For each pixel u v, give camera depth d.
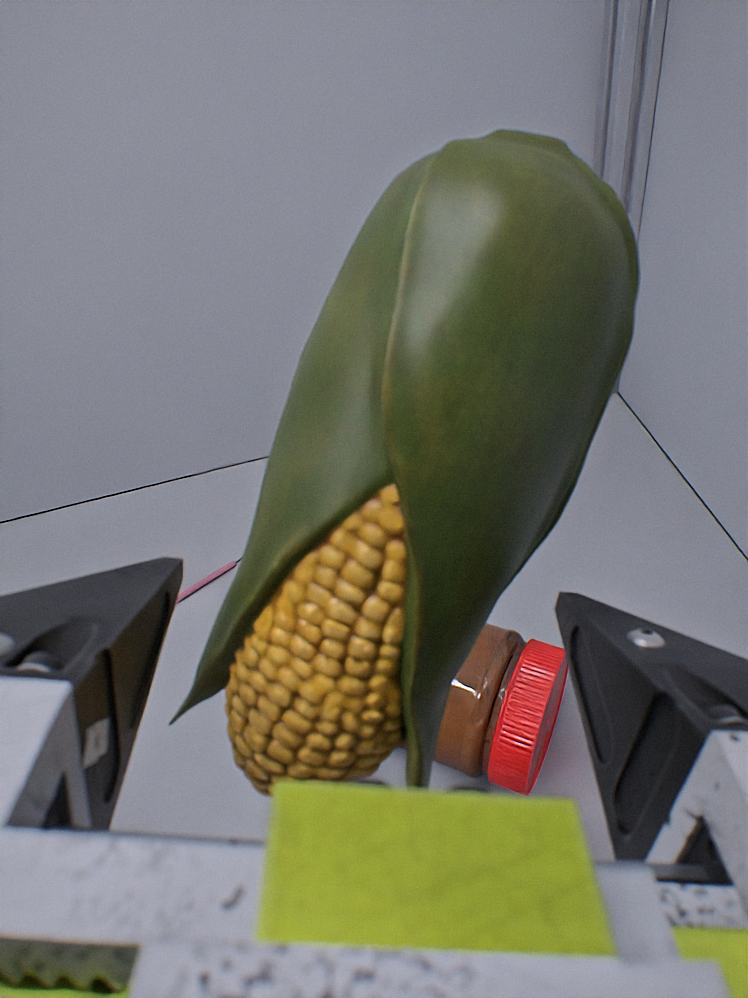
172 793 0.453
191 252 0.521
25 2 0.401
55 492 0.640
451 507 0.121
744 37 0.392
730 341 0.477
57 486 0.636
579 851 0.063
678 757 0.100
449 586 0.126
